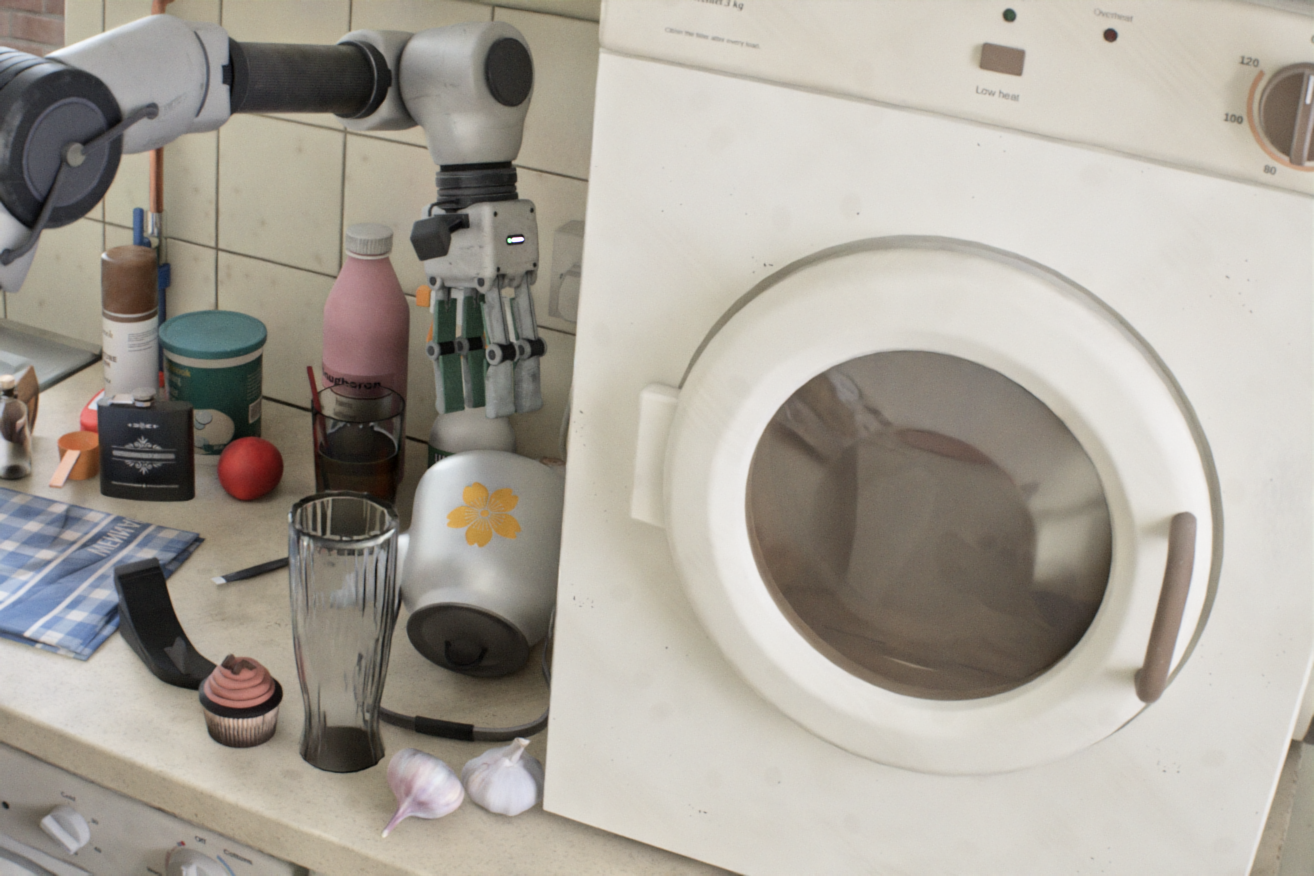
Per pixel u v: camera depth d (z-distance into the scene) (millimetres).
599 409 1207
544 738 1460
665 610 1242
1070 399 1044
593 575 1254
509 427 1749
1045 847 1194
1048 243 1053
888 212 1084
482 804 1347
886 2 1033
